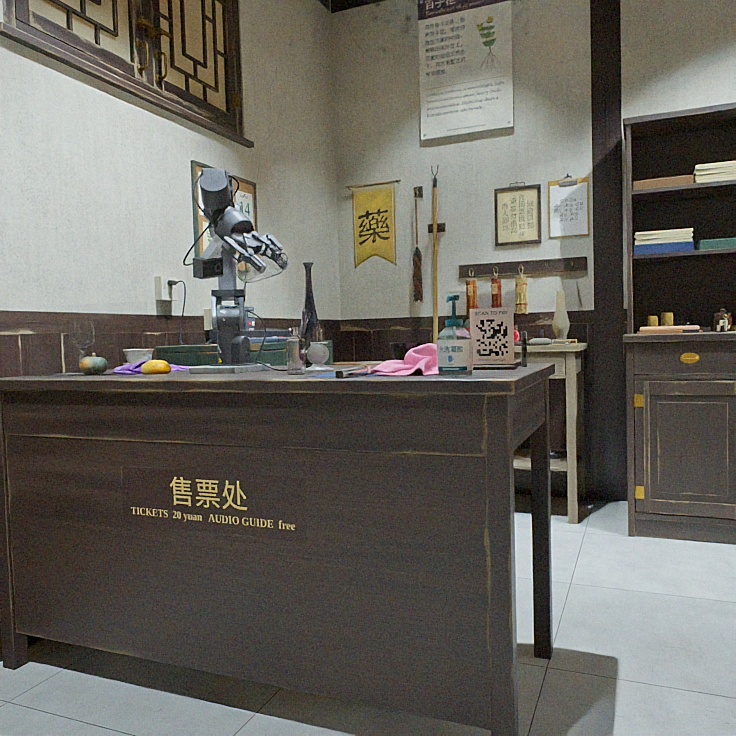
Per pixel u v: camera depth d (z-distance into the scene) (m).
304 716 1.499
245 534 1.451
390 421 1.302
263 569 1.439
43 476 1.680
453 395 1.250
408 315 3.678
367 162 3.723
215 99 2.776
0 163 1.809
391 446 1.304
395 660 1.329
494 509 1.225
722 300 3.050
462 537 1.261
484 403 1.228
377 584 1.335
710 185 2.834
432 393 1.245
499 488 1.219
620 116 3.202
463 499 1.256
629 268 2.976
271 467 1.417
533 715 1.478
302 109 3.431
